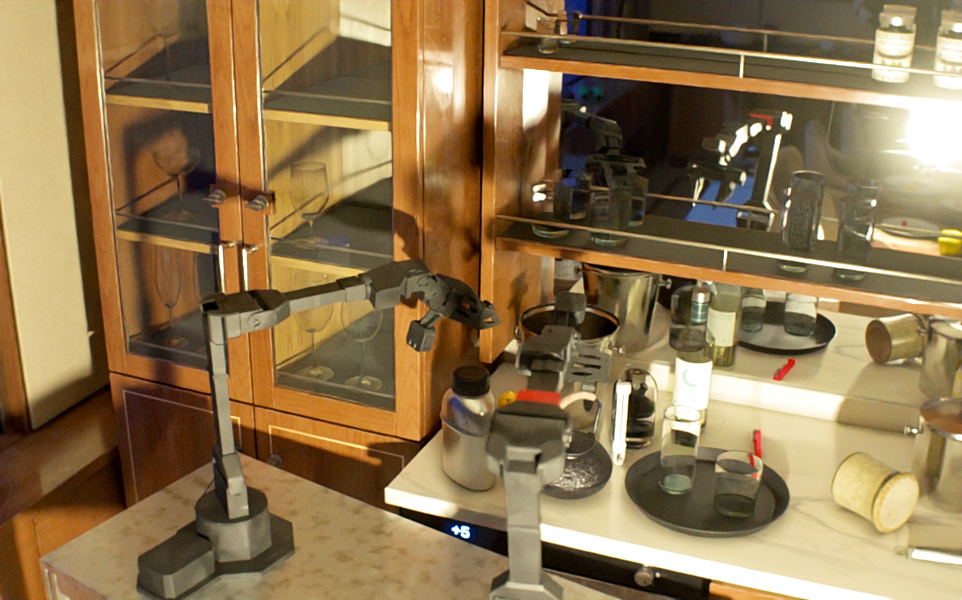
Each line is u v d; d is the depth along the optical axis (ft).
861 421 7.537
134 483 8.624
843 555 6.132
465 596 5.965
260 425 7.909
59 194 8.681
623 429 7.028
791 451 7.236
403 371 7.279
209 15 6.992
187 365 8.013
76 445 8.626
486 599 5.942
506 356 8.470
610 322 7.602
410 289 6.254
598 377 5.893
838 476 6.465
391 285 6.138
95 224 7.922
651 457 7.050
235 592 5.958
